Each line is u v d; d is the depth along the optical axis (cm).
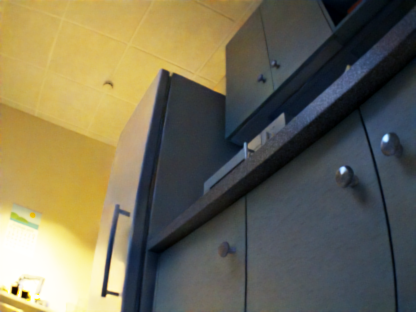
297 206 58.8
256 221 68.5
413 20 38.3
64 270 265.0
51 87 289.9
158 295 98.7
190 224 90.4
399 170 40.6
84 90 293.2
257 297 59.0
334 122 56.3
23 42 245.3
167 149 138.2
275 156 65.0
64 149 324.1
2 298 181.5
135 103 305.7
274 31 145.2
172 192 129.0
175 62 266.3
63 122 329.4
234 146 159.4
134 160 141.7
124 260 108.1
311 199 56.1
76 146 333.3
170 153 138.0
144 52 258.7
